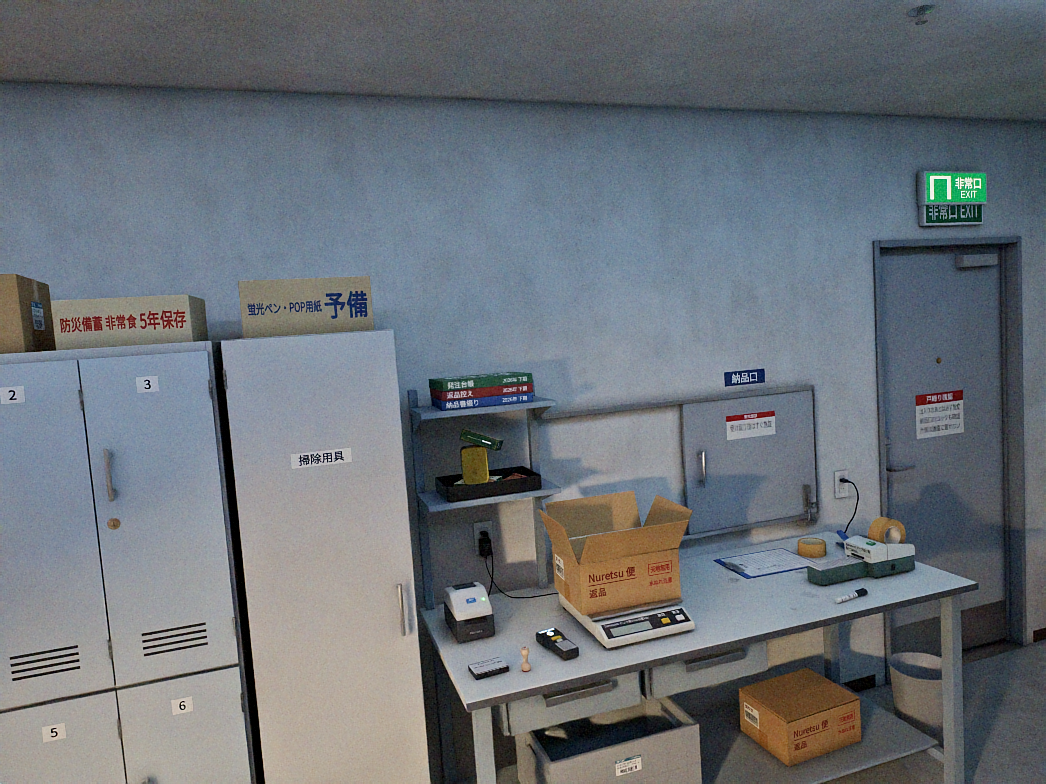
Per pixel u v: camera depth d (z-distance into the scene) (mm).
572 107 2656
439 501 2311
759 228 2945
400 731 2039
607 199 2721
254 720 2063
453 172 2526
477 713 1896
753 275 2947
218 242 2295
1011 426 3505
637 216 2765
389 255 2470
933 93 2839
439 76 2284
